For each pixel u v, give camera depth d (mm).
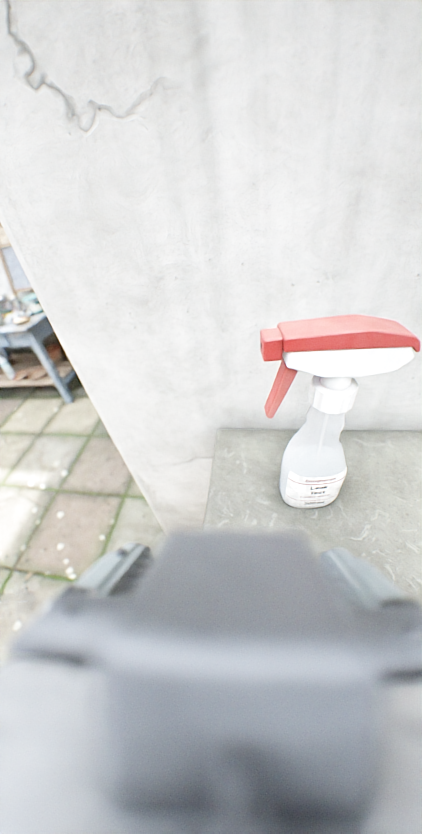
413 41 126
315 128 165
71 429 1716
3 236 1592
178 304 268
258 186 193
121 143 183
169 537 54
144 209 213
